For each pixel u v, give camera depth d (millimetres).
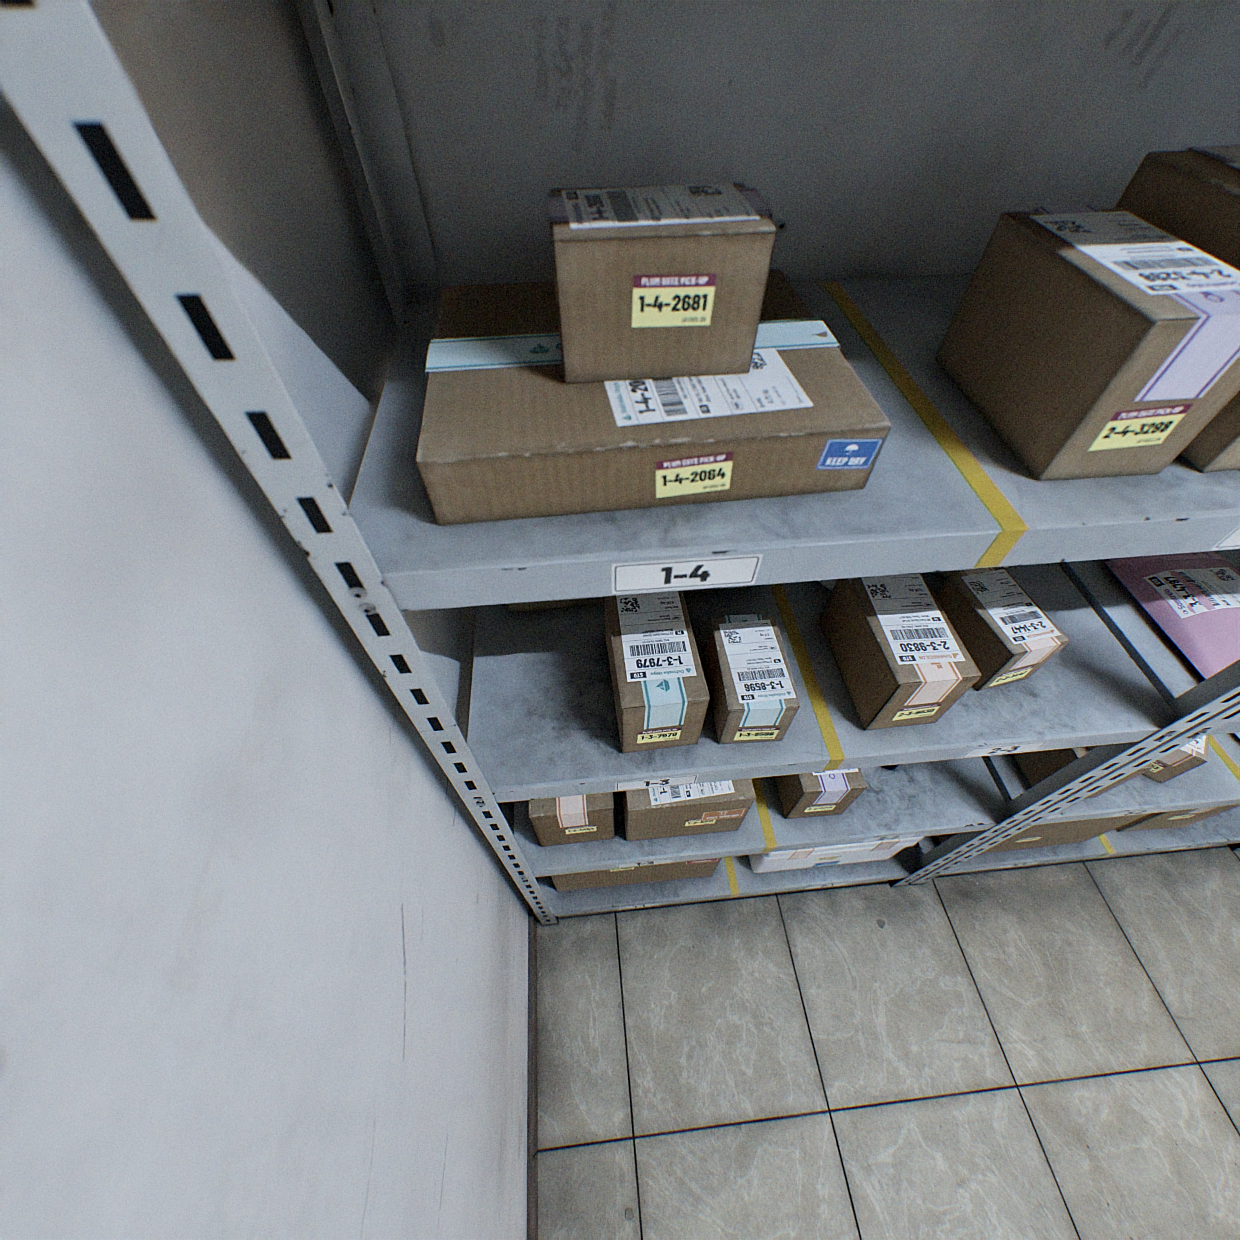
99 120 175
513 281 599
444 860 650
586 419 357
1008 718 710
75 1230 190
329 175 469
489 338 419
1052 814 979
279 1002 312
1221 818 1386
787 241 596
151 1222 219
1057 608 819
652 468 359
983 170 563
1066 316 372
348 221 504
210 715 273
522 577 363
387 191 517
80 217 221
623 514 383
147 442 246
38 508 195
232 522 302
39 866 186
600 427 352
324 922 367
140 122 176
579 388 379
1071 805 1023
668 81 487
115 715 219
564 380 379
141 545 238
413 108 485
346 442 461
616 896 1271
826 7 462
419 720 493
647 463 355
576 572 365
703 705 604
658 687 602
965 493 398
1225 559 880
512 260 584
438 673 684
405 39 452
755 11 459
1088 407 360
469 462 338
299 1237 315
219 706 280
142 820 228
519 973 1106
